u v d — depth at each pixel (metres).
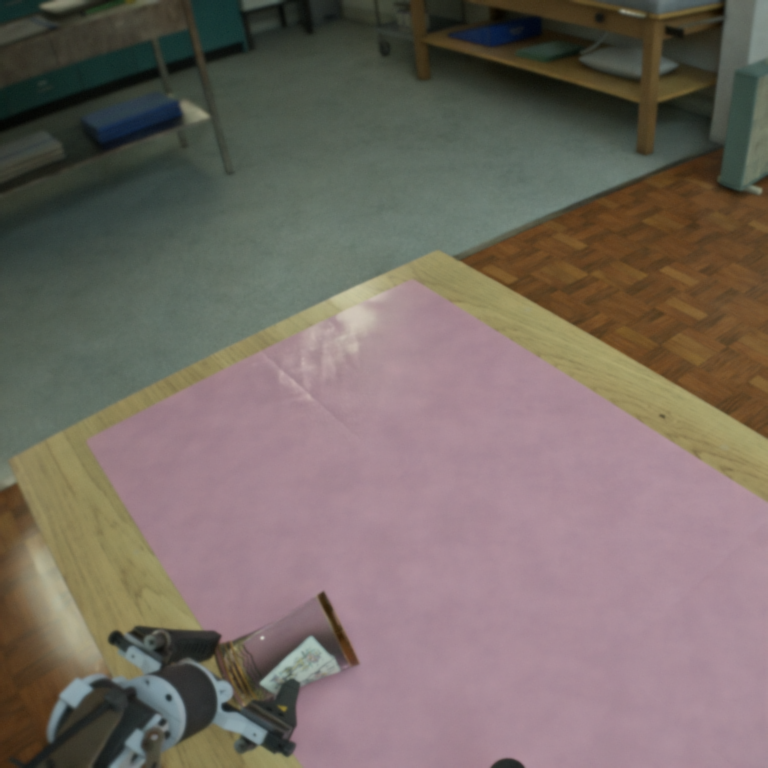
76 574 0.778
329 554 0.791
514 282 2.588
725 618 0.722
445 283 1.169
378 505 0.839
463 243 2.800
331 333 1.080
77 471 0.894
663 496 0.837
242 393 0.989
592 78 3.445
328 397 0.976
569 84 4.165
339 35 5.269
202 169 3.474
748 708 0.654
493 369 1.007
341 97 4.145
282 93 4.278
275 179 3.322
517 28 3.942
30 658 1.560
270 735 0.543
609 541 0.794
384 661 0.699
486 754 0.631
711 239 2.786
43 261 2.898
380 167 3.356
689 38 3.574
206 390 0.997
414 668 0.693
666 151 3.409
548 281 2.587
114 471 0.890
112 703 0.421
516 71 4.377
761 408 2.088
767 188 3.115
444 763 0.626
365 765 0.626
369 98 4.102
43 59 2.557
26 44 2.463
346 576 0.770
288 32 5.465
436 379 0.996
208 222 3.039
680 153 3.391
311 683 0.683
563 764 0.624
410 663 0.697
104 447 0.922
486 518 0.821
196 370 1.032
